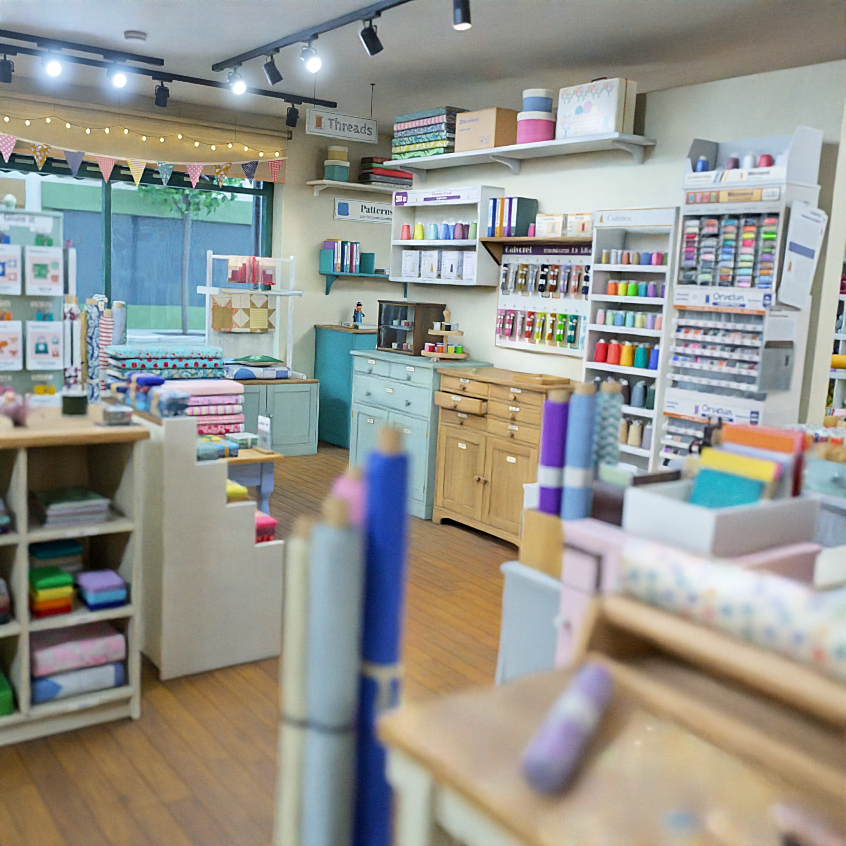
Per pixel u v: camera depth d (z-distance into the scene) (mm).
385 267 7884
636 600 1278
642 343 4435
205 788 2419
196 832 2228
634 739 1119
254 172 6929
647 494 2059
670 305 4069
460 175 5499
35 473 2934
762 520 2020
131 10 4338
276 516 5151
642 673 1314
